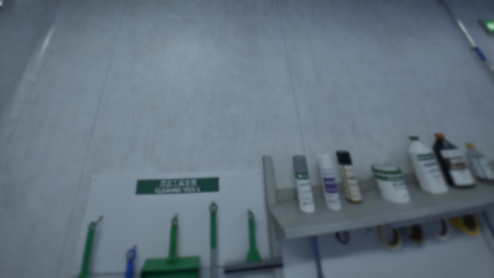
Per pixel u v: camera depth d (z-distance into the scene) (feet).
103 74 3.286
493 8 5.064
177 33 3.823
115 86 3.204
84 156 2.653
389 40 4.160
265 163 2.704
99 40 3.603
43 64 3.268
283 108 3.253
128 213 2.352
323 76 3.605
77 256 2.092
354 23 4.320
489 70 3.886
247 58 3.675
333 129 3.129
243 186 2.615
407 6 4.765
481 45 4.319
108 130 2.858
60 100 3.002
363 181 2.733
